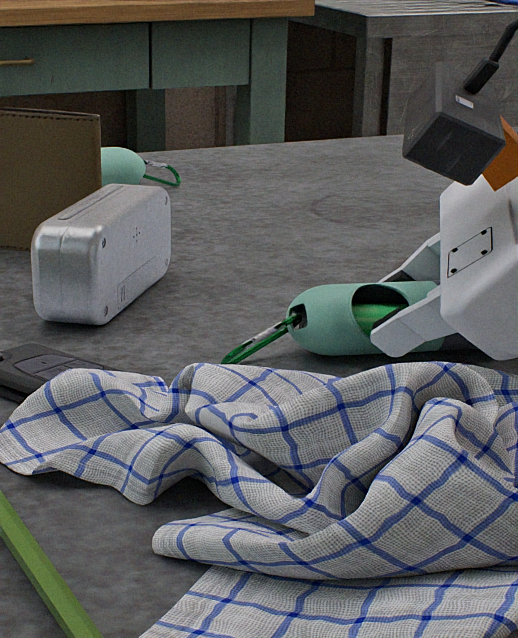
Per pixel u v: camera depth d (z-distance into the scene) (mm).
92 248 635
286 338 653
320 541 409
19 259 774
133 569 441
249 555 423
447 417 431
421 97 596
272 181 965
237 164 1016
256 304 702
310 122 3036
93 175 761
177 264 768
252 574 437
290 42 2935
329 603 417
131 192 703
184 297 712
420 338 597
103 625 409
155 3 2106
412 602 404
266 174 985
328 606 415
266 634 403
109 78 2165
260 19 2213
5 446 523
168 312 688
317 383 547
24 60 2066
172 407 517
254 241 815
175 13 2123
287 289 727
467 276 544
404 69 2365
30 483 500
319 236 828
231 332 661
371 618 403
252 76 2251
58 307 652
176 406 517
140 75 2182
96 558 448
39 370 573
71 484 500
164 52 2181
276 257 784
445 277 564
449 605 398
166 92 2878
